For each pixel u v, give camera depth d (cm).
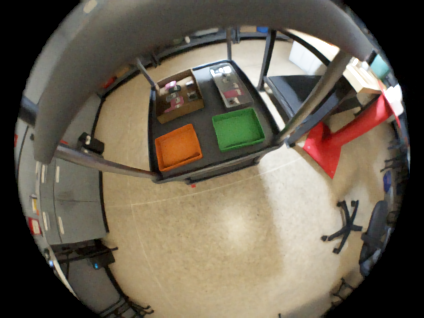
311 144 78.1
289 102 70.2
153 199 86.2
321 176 69.8
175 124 43.7
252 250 63.7
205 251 68.4
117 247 73.3
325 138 72.5
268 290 44.7
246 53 126.9
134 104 126.4
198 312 39.9
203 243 70.8
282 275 48.9
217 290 53.0
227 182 82.4
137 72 158.8
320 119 42.1
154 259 68.7
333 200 60.3
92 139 94.5
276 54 121.5
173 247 71.8
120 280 55.8
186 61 137.5
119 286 50.4
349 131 41.4
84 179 71.0
